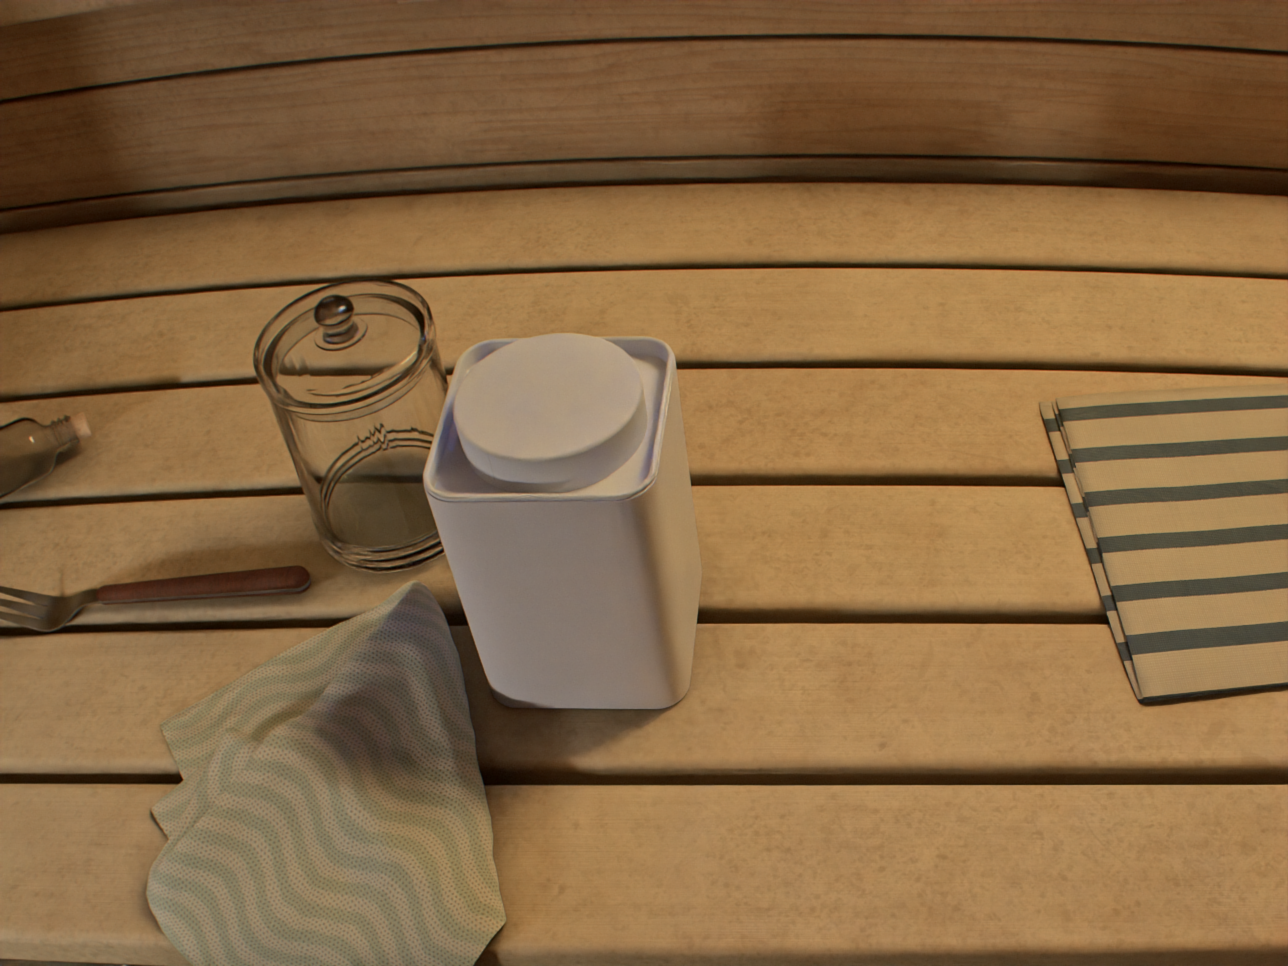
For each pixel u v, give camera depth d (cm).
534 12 85.4
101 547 75.8
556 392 60.1
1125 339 87.0
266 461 79.7
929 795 68.0
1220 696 71.8
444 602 73.9
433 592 74.3
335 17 84.4
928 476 80.4
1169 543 76.8
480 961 63.6
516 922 63.6
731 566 75.7
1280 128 93.8
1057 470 80.5
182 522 76.9
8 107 86.4
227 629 74.3
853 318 87.3
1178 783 70.6
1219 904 65.2
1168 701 71.5
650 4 85.5
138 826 65.7
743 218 93.1
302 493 79.6
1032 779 70.1
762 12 86.4
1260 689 72.1
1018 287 89.5
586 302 87.8
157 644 72.0
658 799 67.5
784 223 92.8
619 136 93.6
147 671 70.9
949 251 91.5
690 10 86.0
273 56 86.2
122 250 91.7
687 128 93.3
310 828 63.4
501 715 69.9
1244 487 79.5
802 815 67.2
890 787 68.3
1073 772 69.7
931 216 93.6
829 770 69.2
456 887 62.7
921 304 88.3
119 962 64.0
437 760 65.8
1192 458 80.6
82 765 67.8
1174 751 69.8
